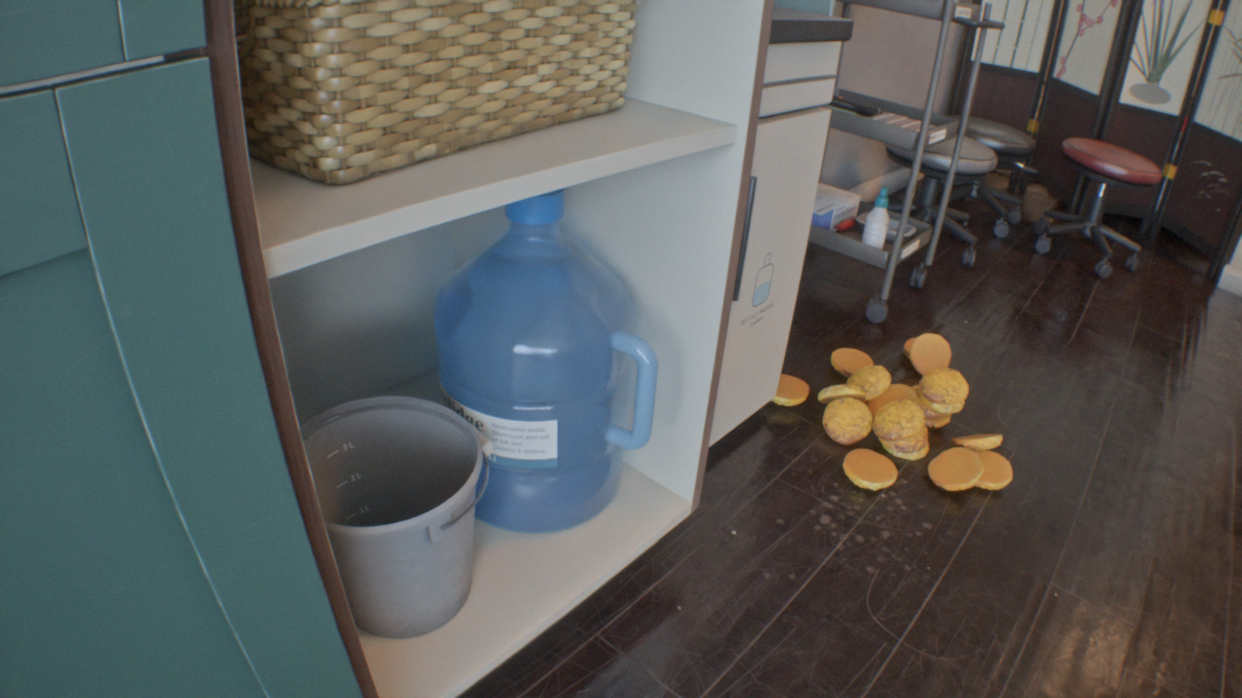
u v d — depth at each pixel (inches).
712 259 29.39
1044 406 54.04
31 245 9.26
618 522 34.26
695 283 30.46
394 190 17.60
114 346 11.32
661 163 29.33
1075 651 33.10
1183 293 79.05
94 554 12.13
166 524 13.40
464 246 41.15
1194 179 88.01
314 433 27.36
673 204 29.70
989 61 99.94
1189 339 67.43
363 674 21.11
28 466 10.52
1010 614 35.56
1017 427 51.27
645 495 36.07
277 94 16.92
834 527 41.28
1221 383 59.45
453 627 28.06
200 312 12.26
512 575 30.84
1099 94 88.19
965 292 72.04
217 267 12.22
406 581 24.99
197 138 10.97
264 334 14.39
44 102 8.64
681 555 38.73
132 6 9.12
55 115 8.85
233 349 13.12
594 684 31.22
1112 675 31.51
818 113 39.19
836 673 32.35
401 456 30.27
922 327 64.31
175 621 14.28
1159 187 94.56
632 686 31.28
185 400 12.62
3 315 9.43
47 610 11.51
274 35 16.03
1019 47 98.98
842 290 69.78
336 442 28.46
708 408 32.75
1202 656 32.05
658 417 35.12
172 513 13.45
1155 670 31.53
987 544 40.35
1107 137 89.50
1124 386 57.67
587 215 33.37
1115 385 57.71
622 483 36.73
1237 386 59.16
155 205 10.81
